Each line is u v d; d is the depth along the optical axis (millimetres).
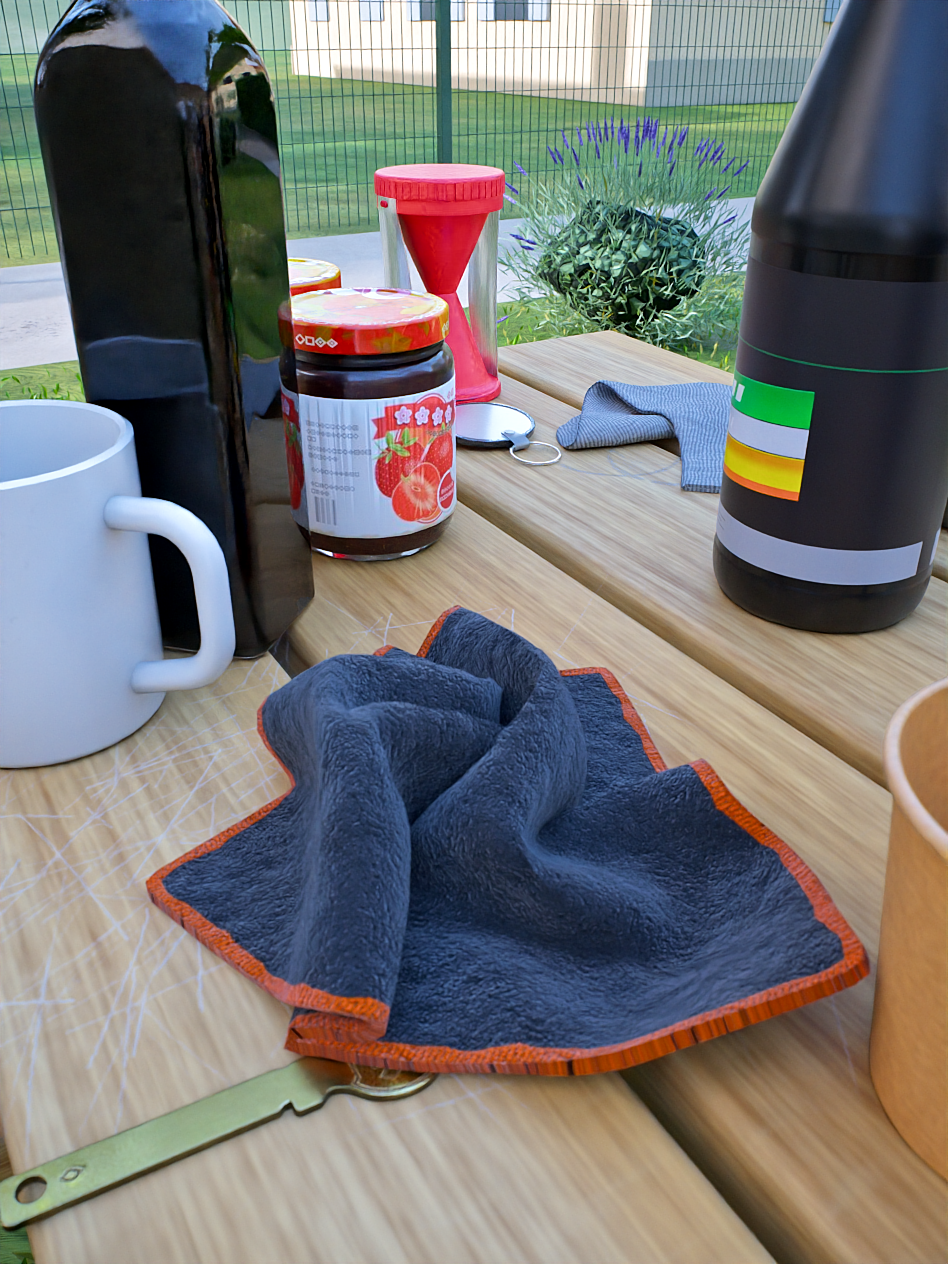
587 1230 211
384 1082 237
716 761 345
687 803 295
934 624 424
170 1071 243
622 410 634
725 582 434
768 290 374
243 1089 236
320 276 499
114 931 280
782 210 360
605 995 254
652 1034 228
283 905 279
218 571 317
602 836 299
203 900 284
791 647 408
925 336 357
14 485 295
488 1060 233
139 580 342
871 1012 258
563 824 300
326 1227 211
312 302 455
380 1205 215
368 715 273
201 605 322
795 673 392
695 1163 248
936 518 402
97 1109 234
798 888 261
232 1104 232
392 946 245
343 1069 240
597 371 730
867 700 377
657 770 334
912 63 330
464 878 276
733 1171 234
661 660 400
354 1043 241
